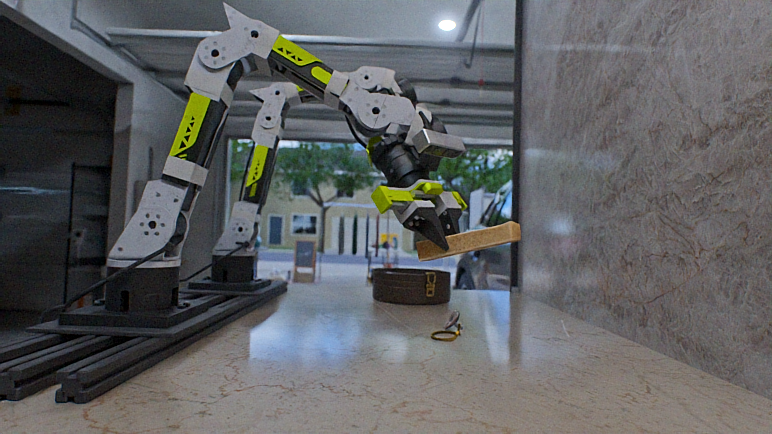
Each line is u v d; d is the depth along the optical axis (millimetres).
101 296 4842
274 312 884
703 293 572
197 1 3832
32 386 411
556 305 1057
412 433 360
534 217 1235
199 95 612
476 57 2900
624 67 786
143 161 4208
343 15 3991
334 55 3039
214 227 4893
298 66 632
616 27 818
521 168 1371
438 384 483
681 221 620
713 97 567
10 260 4886
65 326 544
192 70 617
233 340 646
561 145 1060
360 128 674
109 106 4904
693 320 589
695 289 587
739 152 522
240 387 452
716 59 564
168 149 4692
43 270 4885
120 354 452
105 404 396
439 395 449
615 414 414
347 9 3883
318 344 640
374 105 642
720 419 411
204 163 658
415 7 3809
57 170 4941
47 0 2945
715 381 527
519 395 457
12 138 4952
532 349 654
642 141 722
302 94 988
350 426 369
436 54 2886
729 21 544
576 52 992
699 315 578
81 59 3468
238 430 354
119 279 578
